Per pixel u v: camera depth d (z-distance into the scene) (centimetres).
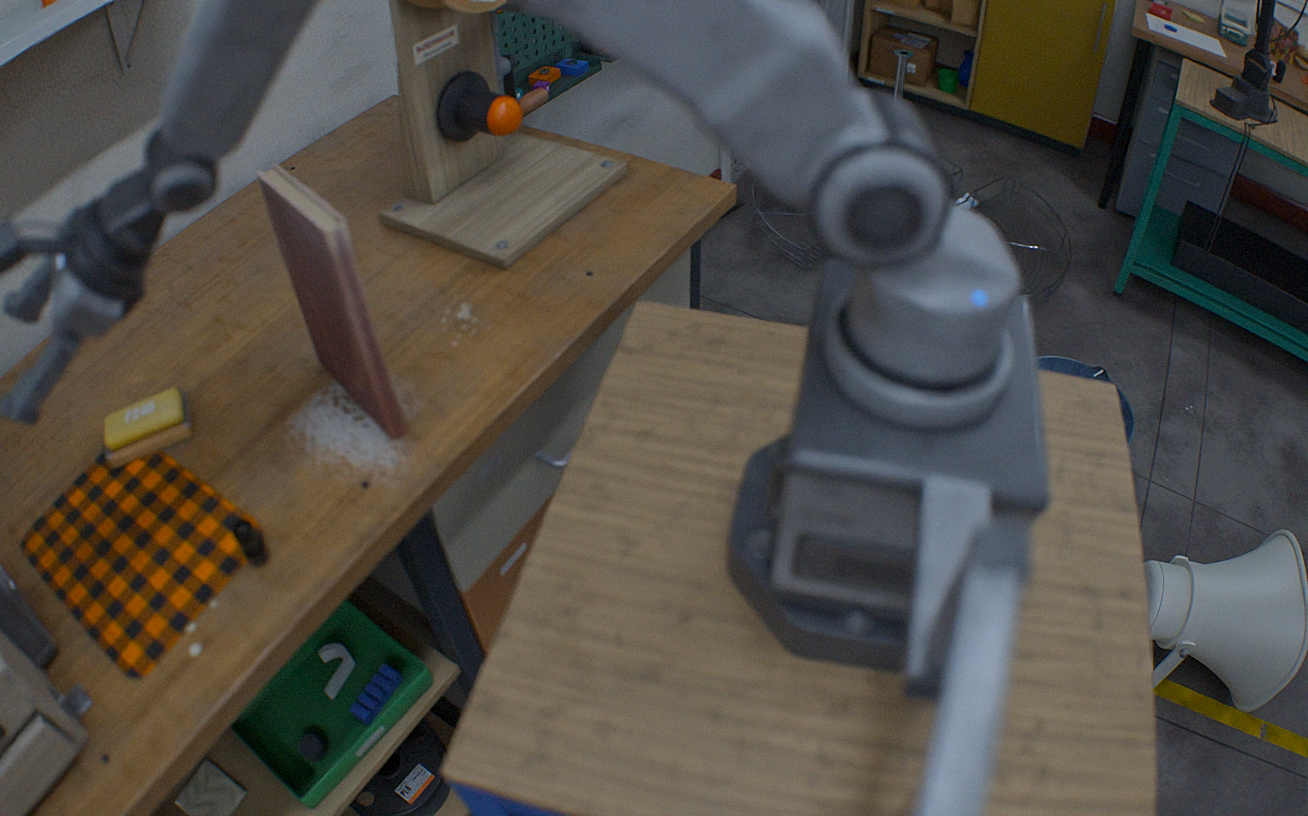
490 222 100.0
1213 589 133.0
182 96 37.2
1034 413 50.2
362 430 78.5
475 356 85.7
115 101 90.0
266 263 99.3
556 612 65.4
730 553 65.3
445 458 76.1
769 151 40.5
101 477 73.7
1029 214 268.4
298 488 73.5
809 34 36.0
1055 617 63.3
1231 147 226.8
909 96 327.6
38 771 47.3
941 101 316.6
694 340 87.7
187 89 37.0
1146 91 254.9
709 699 59.9
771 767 55.9
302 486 73.7
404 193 105.0
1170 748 135.7
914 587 43.0
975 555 32.7
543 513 102.6
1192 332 225.2
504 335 87.9
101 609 62.6
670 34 36.4
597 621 64.8
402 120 95.9
